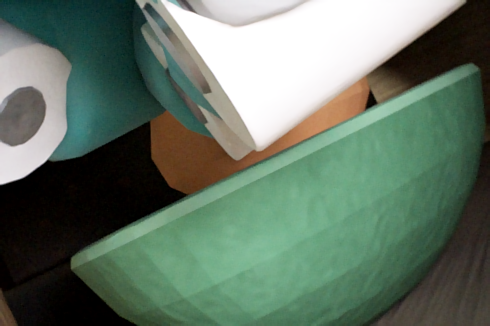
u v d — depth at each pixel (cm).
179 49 6.9
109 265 13.3
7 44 10.9
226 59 6.5
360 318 15.3
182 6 6.4
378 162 13.6
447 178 15.3
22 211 30.5
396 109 14.0
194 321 13.5
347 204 13.2
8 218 30.6
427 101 14.6
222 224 12.4
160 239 12.4
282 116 6.9
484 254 18.3
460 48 51.5
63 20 11.7
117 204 29.5
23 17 11.6
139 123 12.8
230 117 7.2
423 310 16.1
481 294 15.2
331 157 13.0
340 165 13.1
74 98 11.7
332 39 6.6
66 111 11.8
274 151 16.8
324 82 6.8
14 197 30.5
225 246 12.5
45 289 29.3
